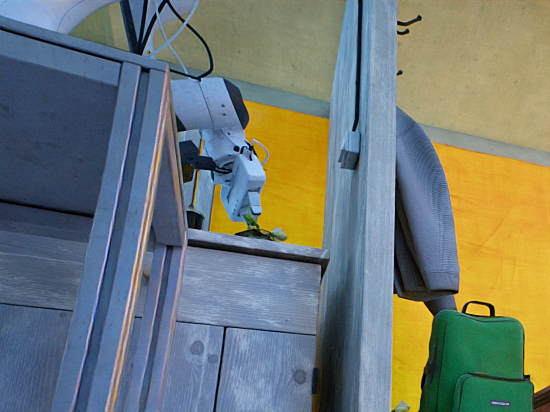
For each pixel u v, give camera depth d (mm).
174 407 984
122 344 546
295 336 1096
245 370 1044
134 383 858
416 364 1790
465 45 1912
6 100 700
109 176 591
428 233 1406
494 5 1826
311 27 1822
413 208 1417
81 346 528
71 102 699
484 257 2012
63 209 909
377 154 1143
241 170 1172
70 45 626
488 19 1857
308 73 1935
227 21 1795
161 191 806
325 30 1832
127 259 568
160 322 901
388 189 1123
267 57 1888
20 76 623
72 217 915
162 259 936
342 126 1582
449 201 1480
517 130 2191
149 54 1088
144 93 643
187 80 1133
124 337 552
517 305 1992
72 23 860
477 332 1412
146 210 595
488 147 2192
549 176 2244
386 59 1233
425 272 1385
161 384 871
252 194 1202
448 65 1959
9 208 890
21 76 623
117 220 585
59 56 620
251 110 1915
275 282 1122
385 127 1172
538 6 1845
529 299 2014
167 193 811
